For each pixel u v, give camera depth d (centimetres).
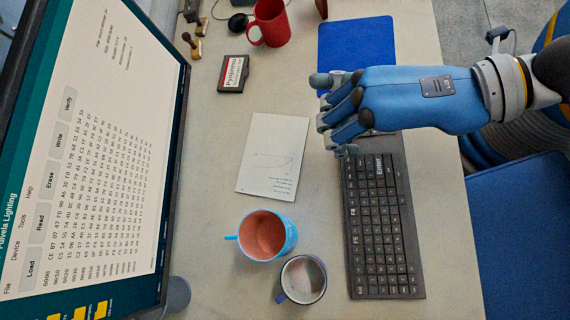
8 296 25.5
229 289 58.0
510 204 74.4
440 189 53.8
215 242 61.5
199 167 67.6
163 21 74.8
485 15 138.4
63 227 31.6
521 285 69.0
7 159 26.2
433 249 51.3
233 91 70.0
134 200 43.4
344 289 53.0
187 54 78.5
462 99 32.4
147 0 72.1
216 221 62.8
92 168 36.0
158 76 50.9
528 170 75.6
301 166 61.7
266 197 61.6
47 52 30.5
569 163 74.6
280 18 63.2
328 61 66.8
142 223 44.9
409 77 35.3
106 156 38.4
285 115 65.2
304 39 70.6
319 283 54.0
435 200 53.5
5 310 25.1
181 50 79.5
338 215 57.0
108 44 39.4
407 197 53.6
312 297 49.8
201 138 69.8
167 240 51.5
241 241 49.2
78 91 34.4
